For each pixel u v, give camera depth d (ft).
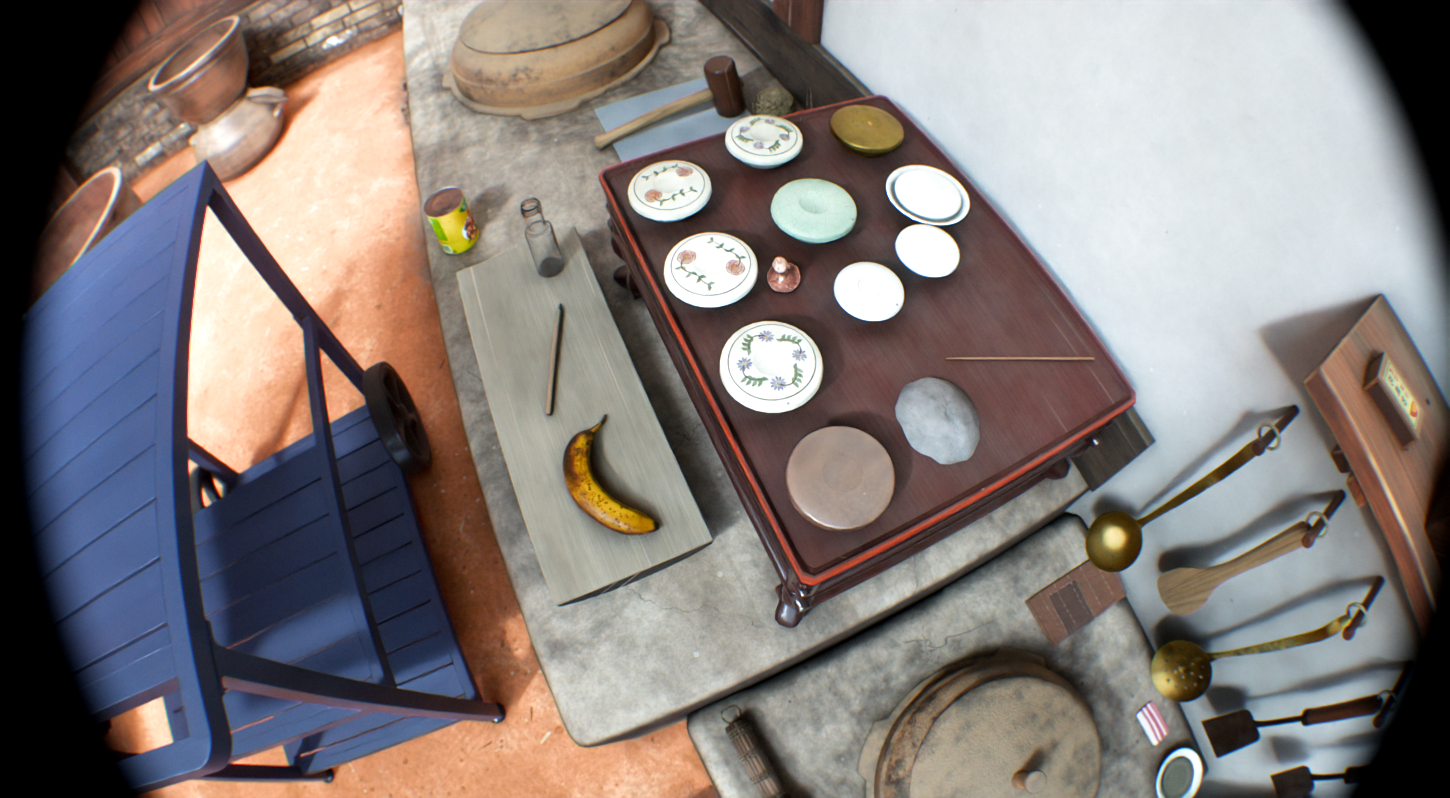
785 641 2.561
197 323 5.095
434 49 4.739
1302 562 1.675
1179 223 1.863
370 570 3.656
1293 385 1.582
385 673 2.366
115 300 1.756
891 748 2.429
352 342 4.947
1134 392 2.207
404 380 4.770
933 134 3.064
